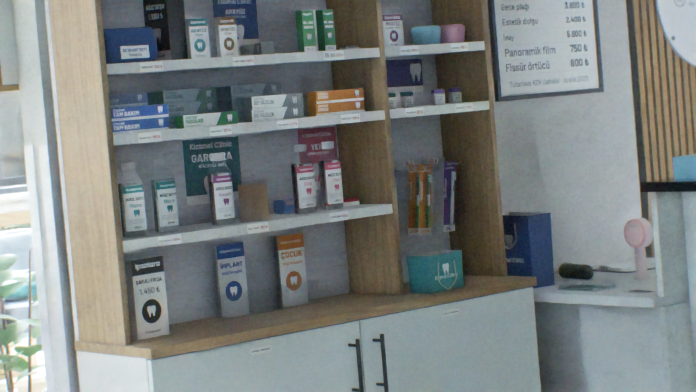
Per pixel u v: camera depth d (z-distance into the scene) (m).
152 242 4.727
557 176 6.140
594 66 6.259
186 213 5.078
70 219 4.812
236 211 5.194
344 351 5.012
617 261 6.296
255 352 4.807
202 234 4.833
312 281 5.376
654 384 5.494
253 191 5.002
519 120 6.022
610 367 5.624
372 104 5.309
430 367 5.227
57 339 4.881
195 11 5.109
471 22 5.581
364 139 5.351
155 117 4.787
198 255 5.103
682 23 6.555
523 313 5.485
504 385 5.426
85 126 4.710
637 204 6.412
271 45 5.031
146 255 4.987
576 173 6.204
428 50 5.391
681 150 6.561
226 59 4.895
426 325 5.219
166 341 4.691
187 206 5.081
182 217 5.069
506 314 5.436
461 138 5.664
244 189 5.001
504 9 5.970
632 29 6.403
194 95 4.983
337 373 4.994
